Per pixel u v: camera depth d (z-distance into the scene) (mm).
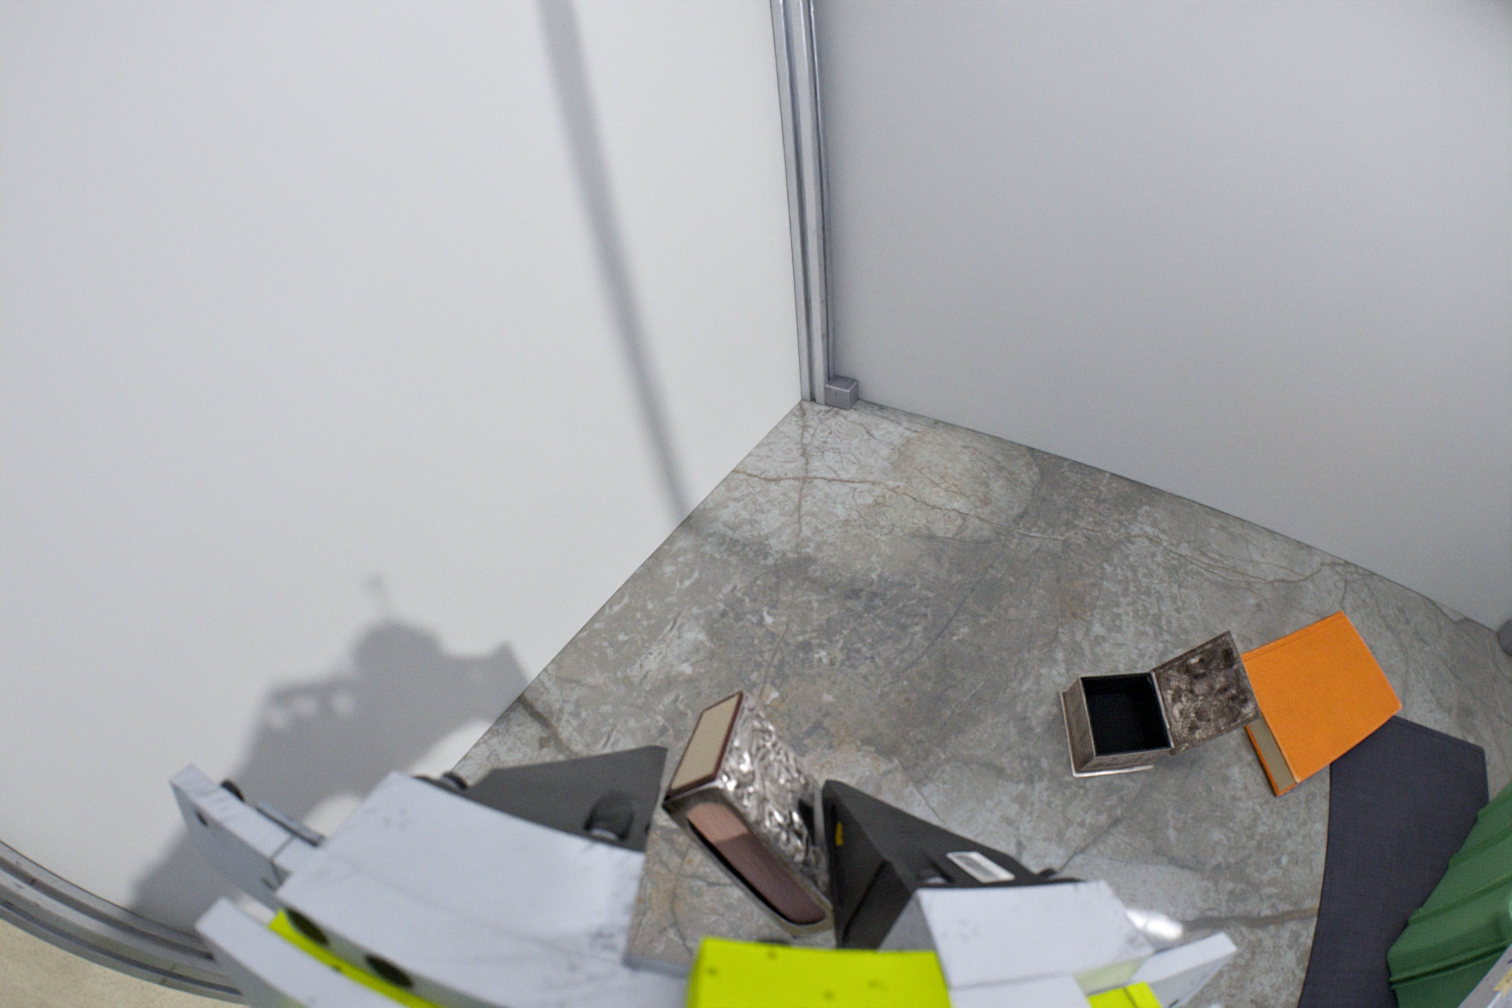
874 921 77
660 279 468
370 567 304
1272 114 262
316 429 248
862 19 430
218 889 189
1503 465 208
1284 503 473
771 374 703
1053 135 417
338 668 292
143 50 70
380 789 58
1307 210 293
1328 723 284
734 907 319
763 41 450
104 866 102
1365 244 263
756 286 606
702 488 645
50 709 94
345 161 205
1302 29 185
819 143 549
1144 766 346
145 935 108
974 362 645
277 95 151
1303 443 421
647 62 351
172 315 150
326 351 240
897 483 645
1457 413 248
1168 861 281
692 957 290
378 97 202
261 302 195
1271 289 365
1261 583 452
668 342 508
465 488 360
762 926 306
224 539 207
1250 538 502
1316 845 233
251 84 135
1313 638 354
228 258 169
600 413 461
